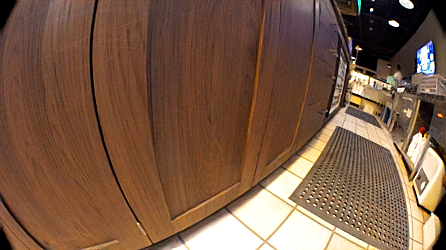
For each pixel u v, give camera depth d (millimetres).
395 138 1043
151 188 219
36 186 79
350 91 3154
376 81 2653
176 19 157
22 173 58
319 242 350
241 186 429
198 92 227
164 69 178
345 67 1760
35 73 61
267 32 264
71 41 80
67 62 87
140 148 186
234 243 382
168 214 267
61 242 103
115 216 183
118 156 166
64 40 73
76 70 98
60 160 112
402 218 255
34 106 71
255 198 565
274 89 354
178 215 299
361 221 369
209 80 231
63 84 92
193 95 223
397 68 4349
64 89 94
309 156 870
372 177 618
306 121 655
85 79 110
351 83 2997
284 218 469
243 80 282
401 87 1677
